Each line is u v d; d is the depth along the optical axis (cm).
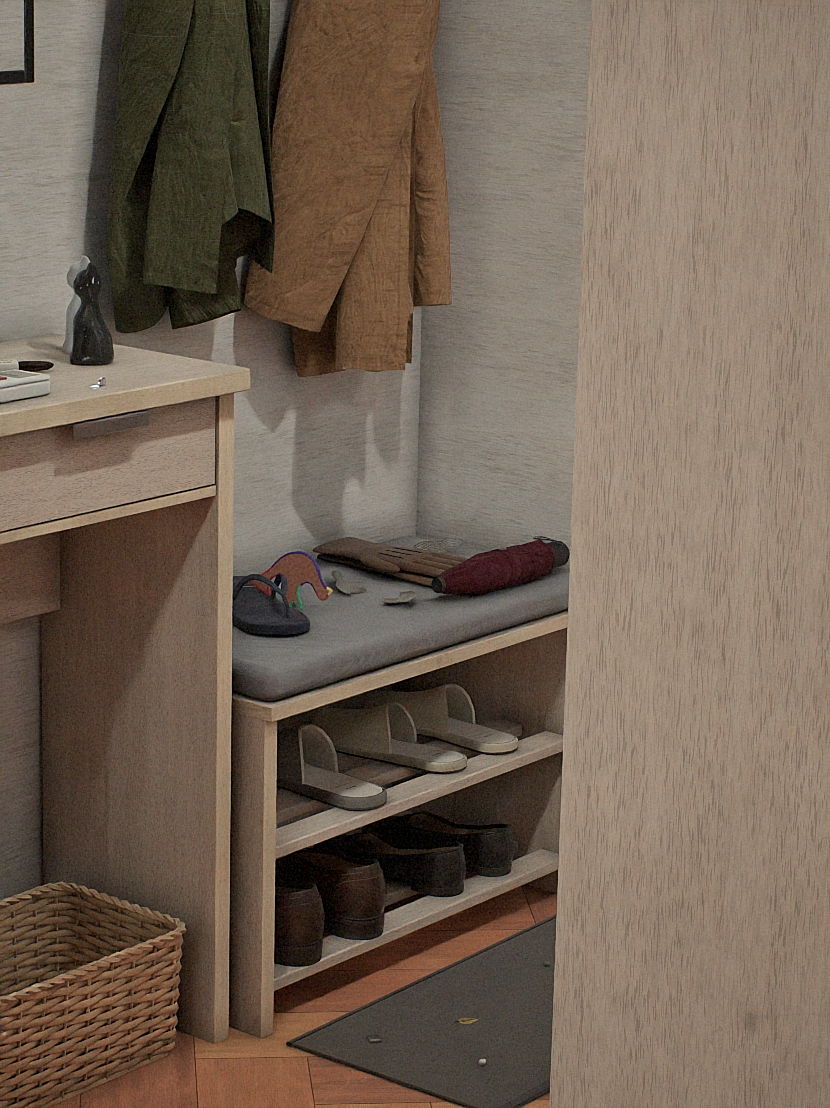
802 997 87.6
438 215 374.5
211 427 325.2
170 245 340.8
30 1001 319.0
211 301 353.6
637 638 89.3
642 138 86.0
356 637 349.9
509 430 392.4
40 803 356.6
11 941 346.3
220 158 337.6
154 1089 330.9
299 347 375.5
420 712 387.6
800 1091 88.3
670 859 89.9
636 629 89.3
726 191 84.4
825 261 82.7
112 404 308.8
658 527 88.1
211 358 367.0
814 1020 87.5
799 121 82.4
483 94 385.4
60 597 347.5
